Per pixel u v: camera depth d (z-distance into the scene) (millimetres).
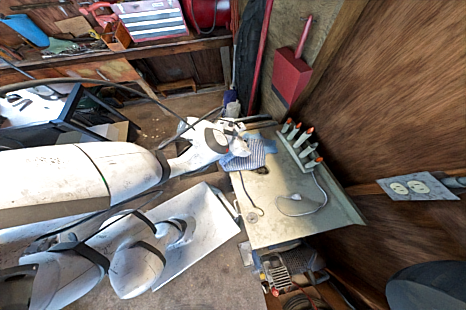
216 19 1165
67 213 115
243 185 602
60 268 195
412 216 410
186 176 1461
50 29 1239
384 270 564
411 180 289
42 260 190
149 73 1805
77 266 211
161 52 1212
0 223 91
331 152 648
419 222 398
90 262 227
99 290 1013
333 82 526
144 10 1022
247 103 1060
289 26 522
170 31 1177
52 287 180
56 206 112
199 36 1198
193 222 655
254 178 625
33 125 873
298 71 464
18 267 107
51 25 1218
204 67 1950
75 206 120
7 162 105
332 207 546
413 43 306
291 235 502
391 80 361
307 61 489
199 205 715
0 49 1131
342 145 575
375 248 573
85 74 1230
